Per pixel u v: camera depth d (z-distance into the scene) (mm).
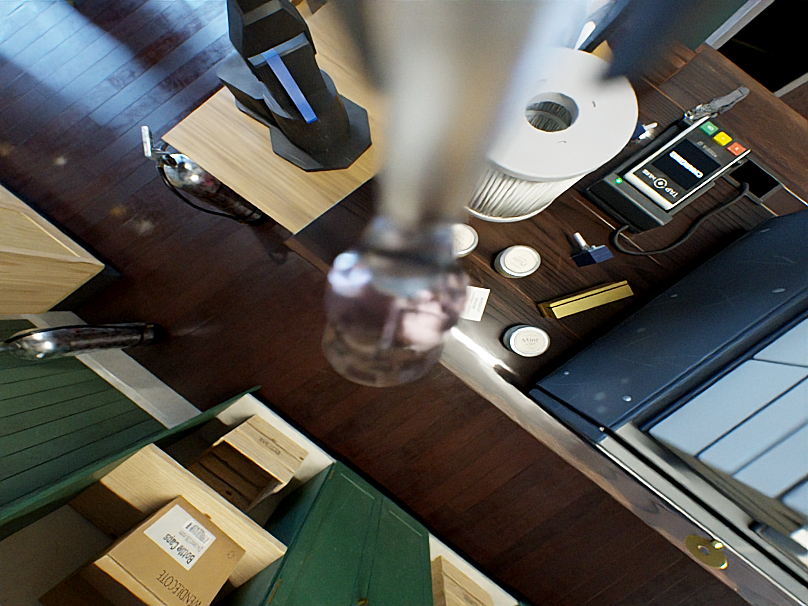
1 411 772
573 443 274
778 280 182
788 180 268
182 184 810
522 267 251
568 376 240
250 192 423
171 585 547
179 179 796
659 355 192
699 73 267
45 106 1200
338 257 274
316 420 1205
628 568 1198
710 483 157
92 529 685
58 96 1199
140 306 1207
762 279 193
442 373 1196
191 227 1200
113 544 588
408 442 1201
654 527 274
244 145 422
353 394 1201
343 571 736
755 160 266
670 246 266
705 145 232
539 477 1197
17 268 892
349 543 820
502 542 1203
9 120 1203
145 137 701
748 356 156
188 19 1188
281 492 1101
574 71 175
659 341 204
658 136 269
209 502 688
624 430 161
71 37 1195
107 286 1199
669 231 270
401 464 1203
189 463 900
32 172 1204
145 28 1191
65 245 1042
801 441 110
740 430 127
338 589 688
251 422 1037
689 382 160
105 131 1198
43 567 590
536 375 273
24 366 908
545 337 251
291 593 615
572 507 1197
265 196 422
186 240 1201
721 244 269
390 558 871
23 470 702
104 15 1192
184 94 1192
